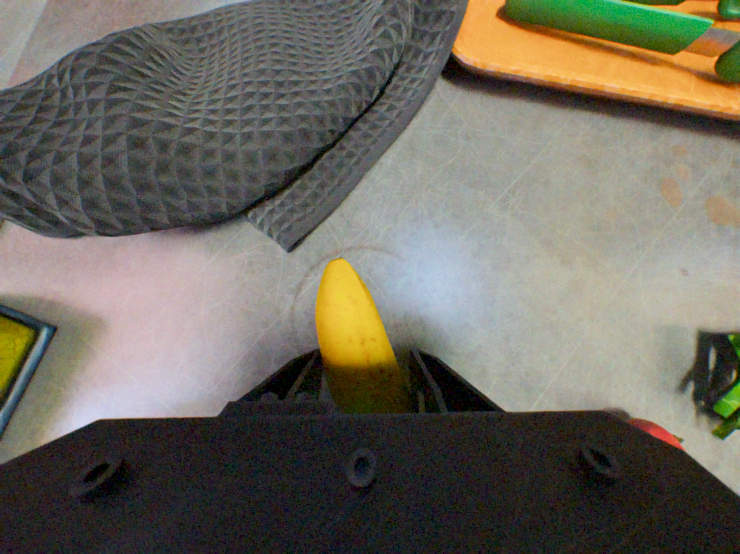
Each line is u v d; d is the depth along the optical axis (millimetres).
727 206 129
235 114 108
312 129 113
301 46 130
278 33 131
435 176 135
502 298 125
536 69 124
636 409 116
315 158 132
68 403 122
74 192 87
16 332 114
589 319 122
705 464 112
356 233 132
